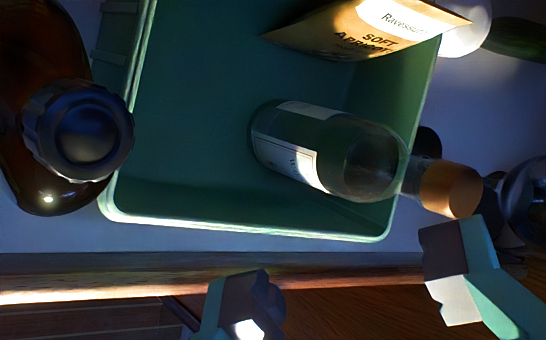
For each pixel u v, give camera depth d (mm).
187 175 454
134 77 330
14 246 398
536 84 684
